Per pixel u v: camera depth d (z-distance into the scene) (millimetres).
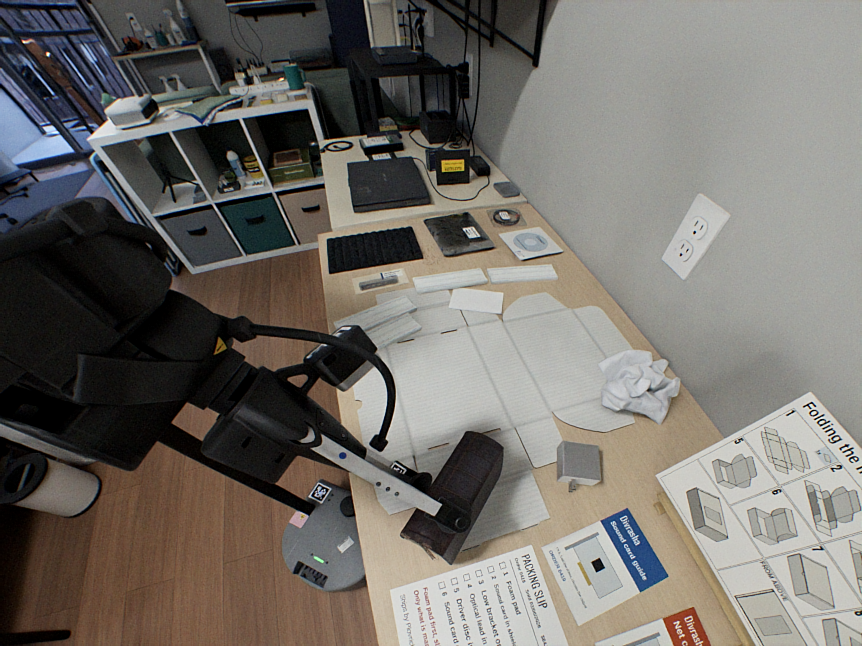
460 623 363
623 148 527
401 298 628
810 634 301
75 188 2545
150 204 1512
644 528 427
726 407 494
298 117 1659
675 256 498
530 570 395
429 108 1495
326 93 1613
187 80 2759
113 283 110
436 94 1338
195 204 1557
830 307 325
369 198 807
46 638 830
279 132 1690
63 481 1013
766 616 337
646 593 385
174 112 1323
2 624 893
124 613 950
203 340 152
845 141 264
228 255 1850
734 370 464
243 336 169
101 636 910
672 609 376
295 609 996
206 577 1026
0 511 1080
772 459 332
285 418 196
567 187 709
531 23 624
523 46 678
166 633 933
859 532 271
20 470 964
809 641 301
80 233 89
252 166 1652
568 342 593
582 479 433
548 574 394
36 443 1007
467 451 356
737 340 446
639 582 388
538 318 623
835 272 310
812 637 299
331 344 180
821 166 290
